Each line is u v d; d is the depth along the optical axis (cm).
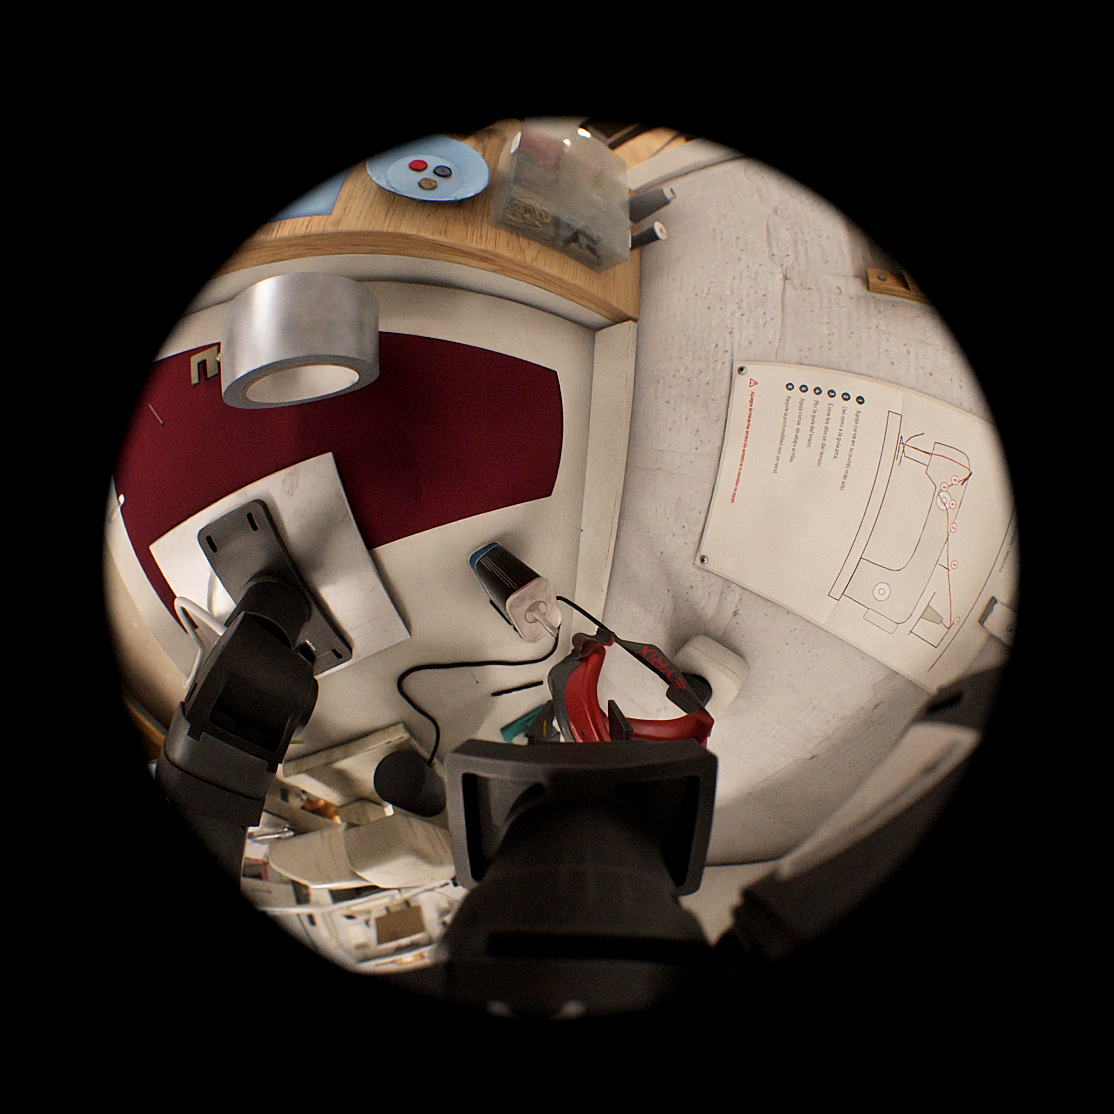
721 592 23.2
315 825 12.5
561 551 36.4
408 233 5.3
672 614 29.3
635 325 19.6
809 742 15.6
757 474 17.0
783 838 15.7
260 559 11.4
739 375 14.7
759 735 21.0
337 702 21.7
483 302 14.9
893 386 5.0
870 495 9.5
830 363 8.5
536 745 8.3
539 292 15.4
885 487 8.3
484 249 8.8
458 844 5.4
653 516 28.1
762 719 20.7
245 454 8.8
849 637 12.5
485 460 23.6
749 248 7.0
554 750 7.9
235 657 5.3
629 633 36.6
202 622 8.2
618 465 27.9
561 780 6.4
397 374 14.6
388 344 12.7
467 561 27.4
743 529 19.5
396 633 23.6
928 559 6.1
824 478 12.3
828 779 12.7
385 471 17.9
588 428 29.7
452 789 6.3
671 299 15.7
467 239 7.6
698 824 5.2
